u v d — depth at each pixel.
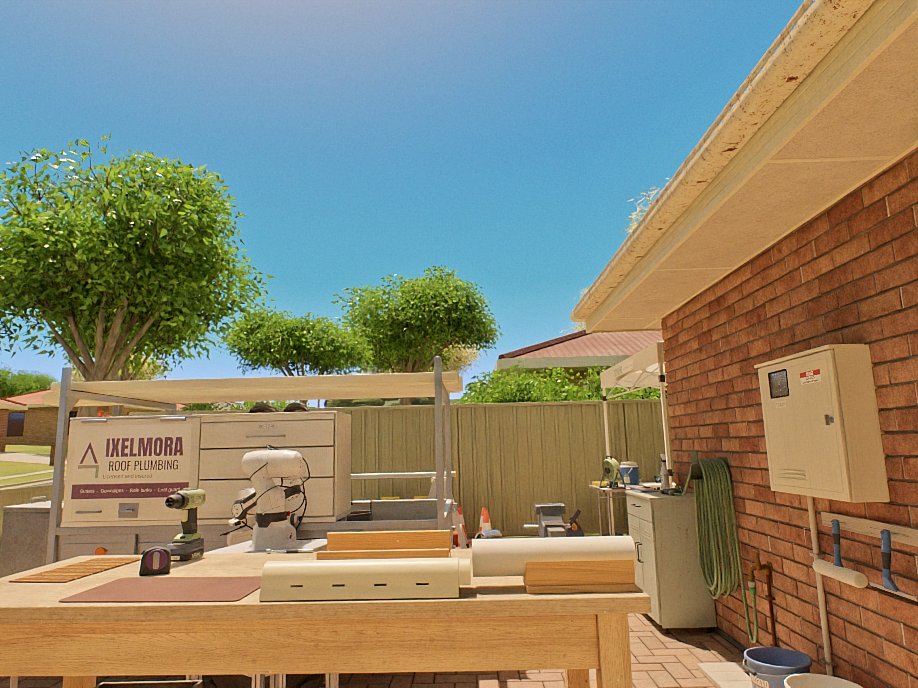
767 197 2.451
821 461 2.386
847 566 2.466
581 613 1.364
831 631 2.601
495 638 1.397
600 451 8.096
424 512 4.435
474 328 30.930
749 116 2.013
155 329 12.401
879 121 1.872
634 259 3.577
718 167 2.388
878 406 2.254
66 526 3.250
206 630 1.417
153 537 3.256
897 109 1.804
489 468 8.099
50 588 1.586
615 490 6.745
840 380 2.287
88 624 1.426
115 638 1.419
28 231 10.096
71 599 1.447
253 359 23.905
